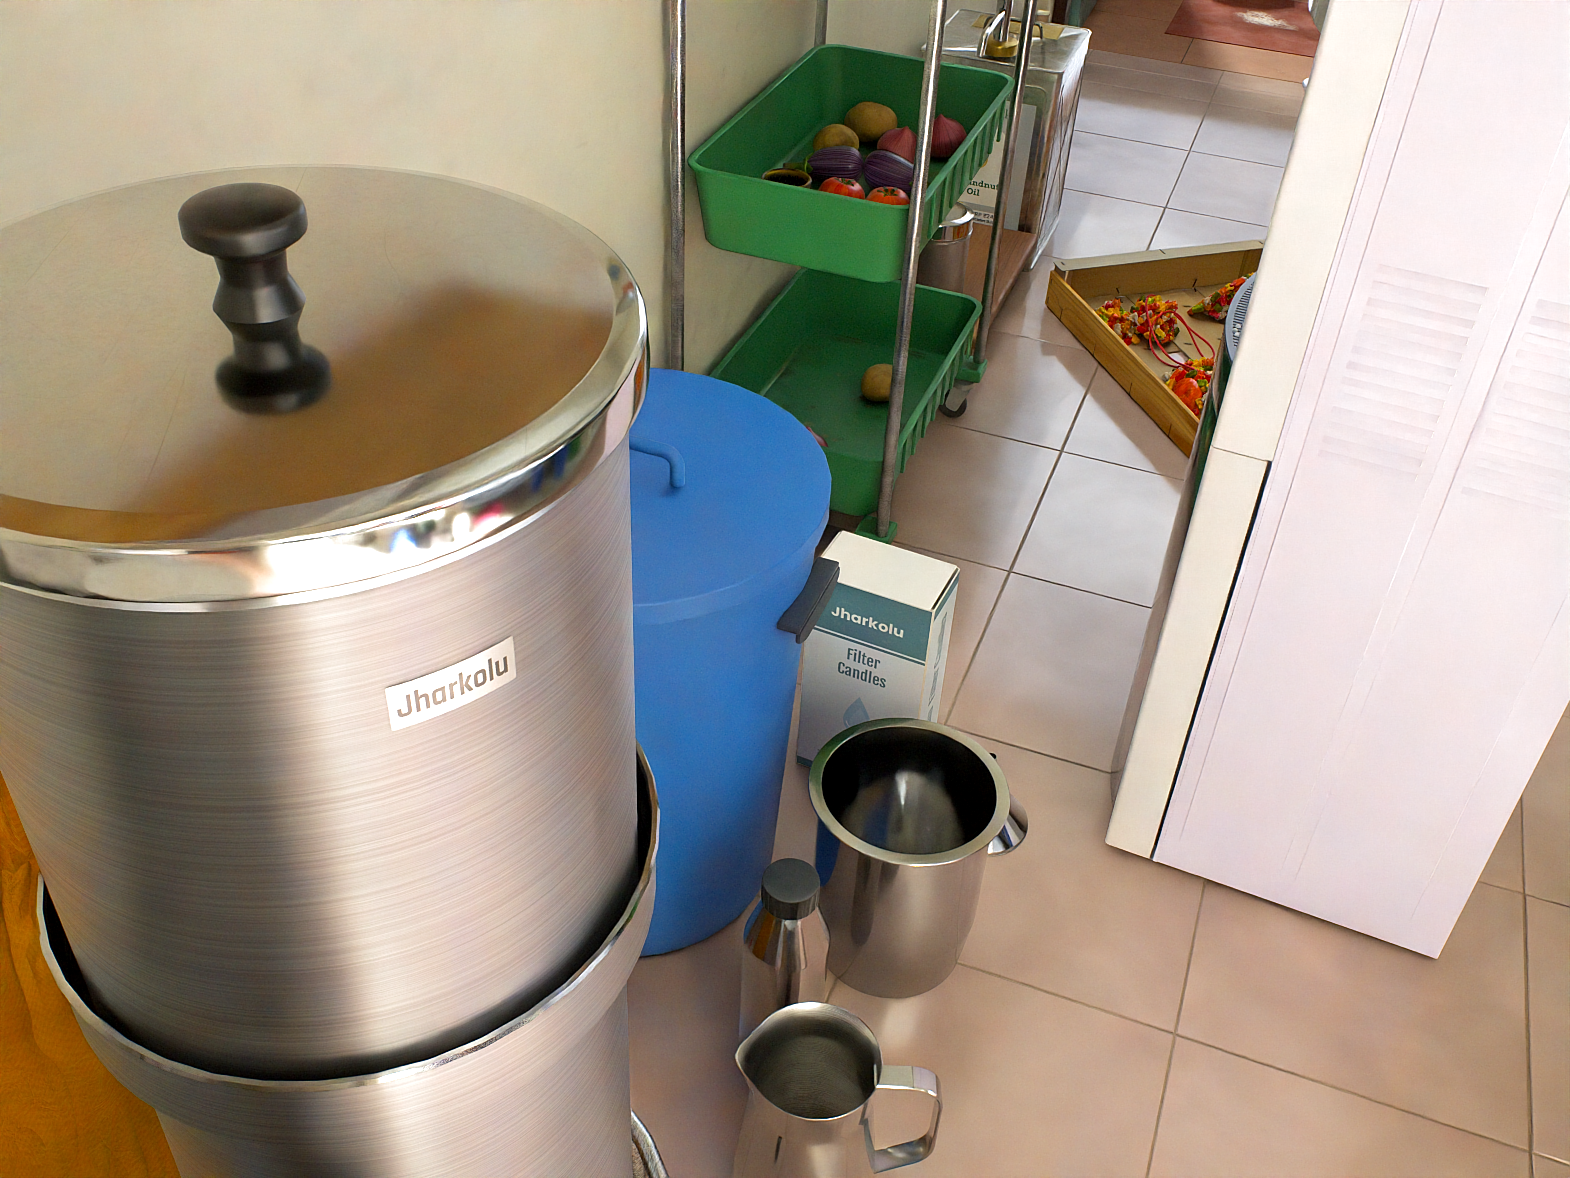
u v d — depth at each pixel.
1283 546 1.244
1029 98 2.393
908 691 1.475
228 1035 0.542
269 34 0.969
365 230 0.537
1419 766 1.310
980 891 1.477
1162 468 2.099
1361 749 1.325
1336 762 1.346
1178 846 1.483
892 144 1.839
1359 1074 1.331
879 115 1.891
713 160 1.678
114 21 0.842
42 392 0.443
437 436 0.435
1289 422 1.180
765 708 1.254
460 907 0.526
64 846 0.503
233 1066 0.555
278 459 0.421
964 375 2.130
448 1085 0.569
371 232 0.536
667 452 1.183
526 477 0.434
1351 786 1.353
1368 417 1.152
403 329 0.481
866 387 2.000
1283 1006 1.385
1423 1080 1.330
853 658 1.482
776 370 2.081
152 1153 0.901
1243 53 3.542
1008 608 1.834
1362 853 1.390
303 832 0.476
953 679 1.725
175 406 0.439
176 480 0.411
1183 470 2.098
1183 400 2.165
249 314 0.477
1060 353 2.347
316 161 1.049
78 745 0.458
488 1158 0.639
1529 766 1.265
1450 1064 1.344
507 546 0.453
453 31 1.171
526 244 0.536
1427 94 1.006
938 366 2.119
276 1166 0.611
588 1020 0.614
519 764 0.508
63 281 0.497
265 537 0.398
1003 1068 1.319
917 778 1.395
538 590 0.475
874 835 1.446
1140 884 1.494
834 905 1.318
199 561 0.397
